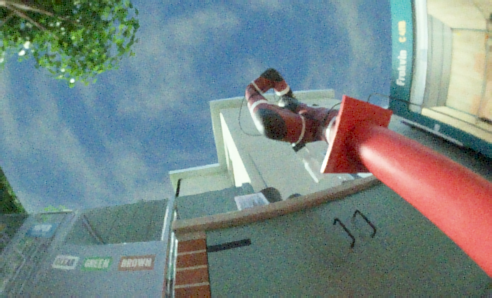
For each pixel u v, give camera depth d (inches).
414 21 66.55
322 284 17.20
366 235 21.93
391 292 13.66
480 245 5.05
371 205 26.93
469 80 85.38
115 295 16.21
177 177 234.28
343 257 19.80
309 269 19.35
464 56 82.91
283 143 106.79
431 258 15.02
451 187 8.22
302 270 19.41
